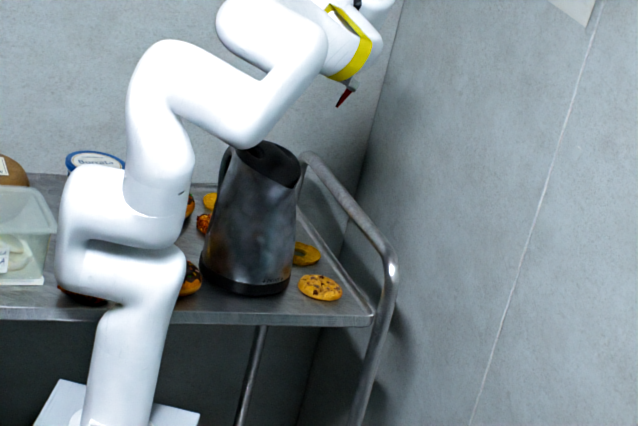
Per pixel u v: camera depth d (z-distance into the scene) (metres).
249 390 2.615
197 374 2.680
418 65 2.384
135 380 1.772
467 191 2.192
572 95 1.920
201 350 2.656
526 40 2.046
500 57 2.116
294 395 2.785
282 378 2.755
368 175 2.557
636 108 1.776
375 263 2.507
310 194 2.572
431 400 2.270
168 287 1.716
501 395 2.058
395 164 2.450
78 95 2.325
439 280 2.266
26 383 2.559
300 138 2.509
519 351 2.016
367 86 2.504
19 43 2.248
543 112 1.990
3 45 2.241
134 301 1.724
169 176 1.584
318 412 2.721
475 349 2.140
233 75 1.551
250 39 1.598
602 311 1.823
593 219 1.855
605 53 1.849
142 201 1.613
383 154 2.500
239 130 1.533
